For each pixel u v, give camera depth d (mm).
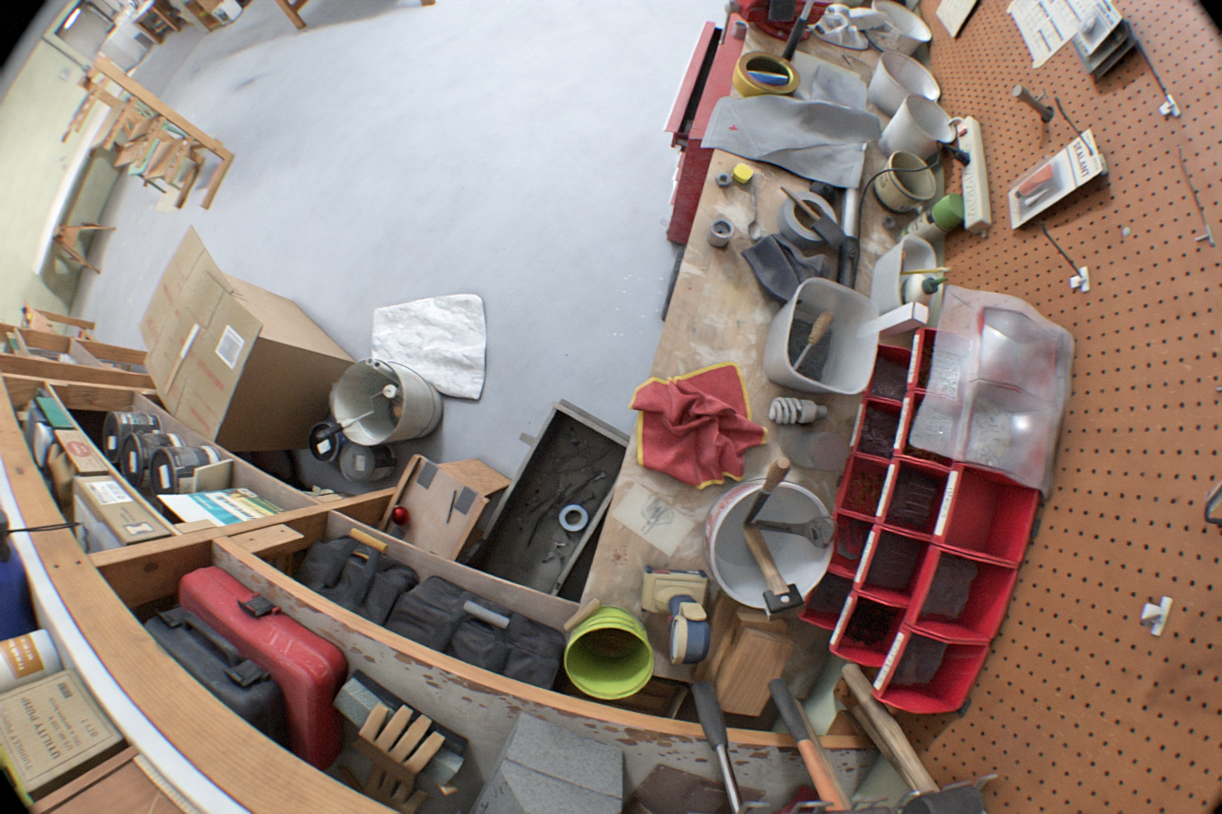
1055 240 390
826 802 247
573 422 1518
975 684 369
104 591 229
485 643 719
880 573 572
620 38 1718
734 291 805
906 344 801
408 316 1649
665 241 1671
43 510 212
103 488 396
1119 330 275
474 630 725
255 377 1111
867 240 809
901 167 758
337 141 1705
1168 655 114
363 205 1687
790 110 777
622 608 775
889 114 813
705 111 930
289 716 394
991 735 297
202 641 362
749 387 798
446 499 1169
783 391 798
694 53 981
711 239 790
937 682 424
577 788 381
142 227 1714
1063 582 299
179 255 986
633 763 487
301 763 234
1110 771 108
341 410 1316
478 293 1666
